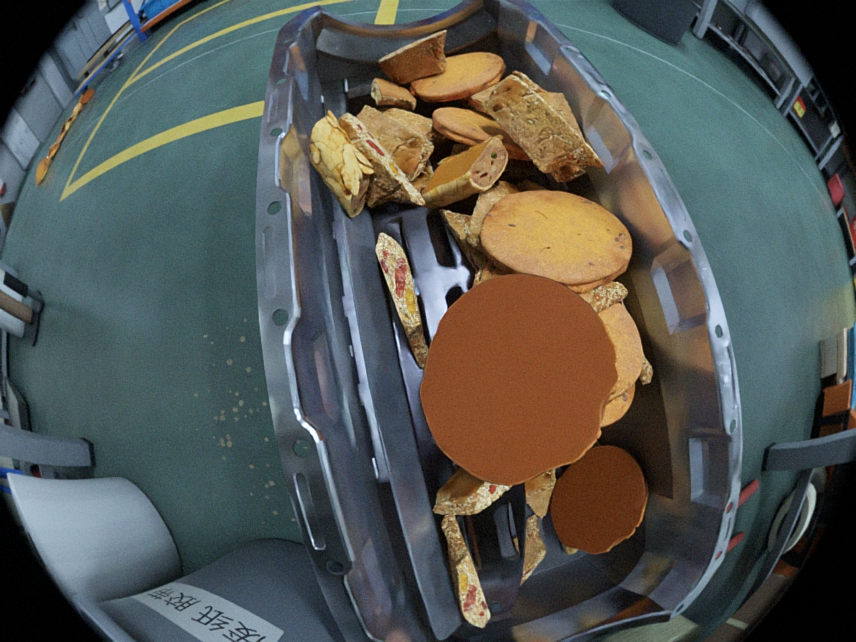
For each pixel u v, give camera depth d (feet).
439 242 0.844
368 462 0.667
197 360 1.085
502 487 0.518
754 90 1.878
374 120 0.764
